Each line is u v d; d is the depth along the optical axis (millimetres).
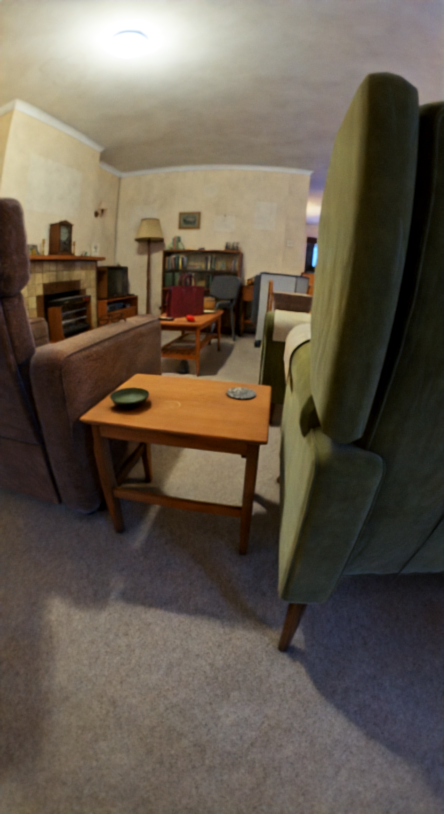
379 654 577
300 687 511
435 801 182
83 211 2510
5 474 863
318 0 426
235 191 3422
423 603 708
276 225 3610
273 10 545
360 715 433
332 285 320
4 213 431
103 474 779
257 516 1046
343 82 1181
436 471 401
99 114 1582
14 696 348
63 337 2385
